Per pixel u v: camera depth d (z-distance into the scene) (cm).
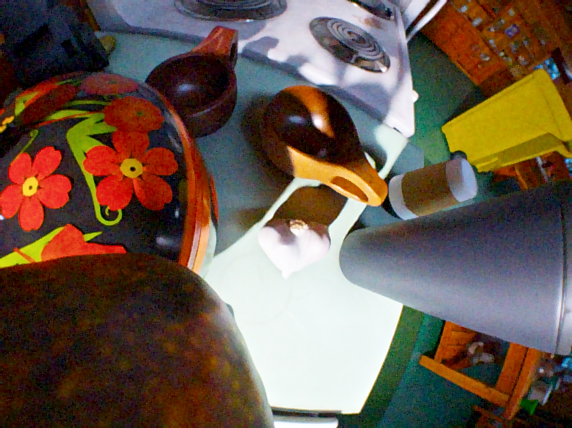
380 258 13.1
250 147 21.0
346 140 18.0
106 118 5.3
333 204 21.8
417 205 18.5
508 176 162.6
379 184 16.4
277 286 18.9
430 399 110.8
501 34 144.0
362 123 25.2
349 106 25.3
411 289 9.9
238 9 23.3
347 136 17.9
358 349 19.2
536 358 36.9
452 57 237.0
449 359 98.3
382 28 34.0
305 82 24.6
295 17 27.2
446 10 163.3
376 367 19.2
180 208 7.2
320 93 17.5
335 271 20.4
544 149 83.1
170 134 7.4
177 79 17.4
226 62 16.1
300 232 15.5
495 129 108.9
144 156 6.1
